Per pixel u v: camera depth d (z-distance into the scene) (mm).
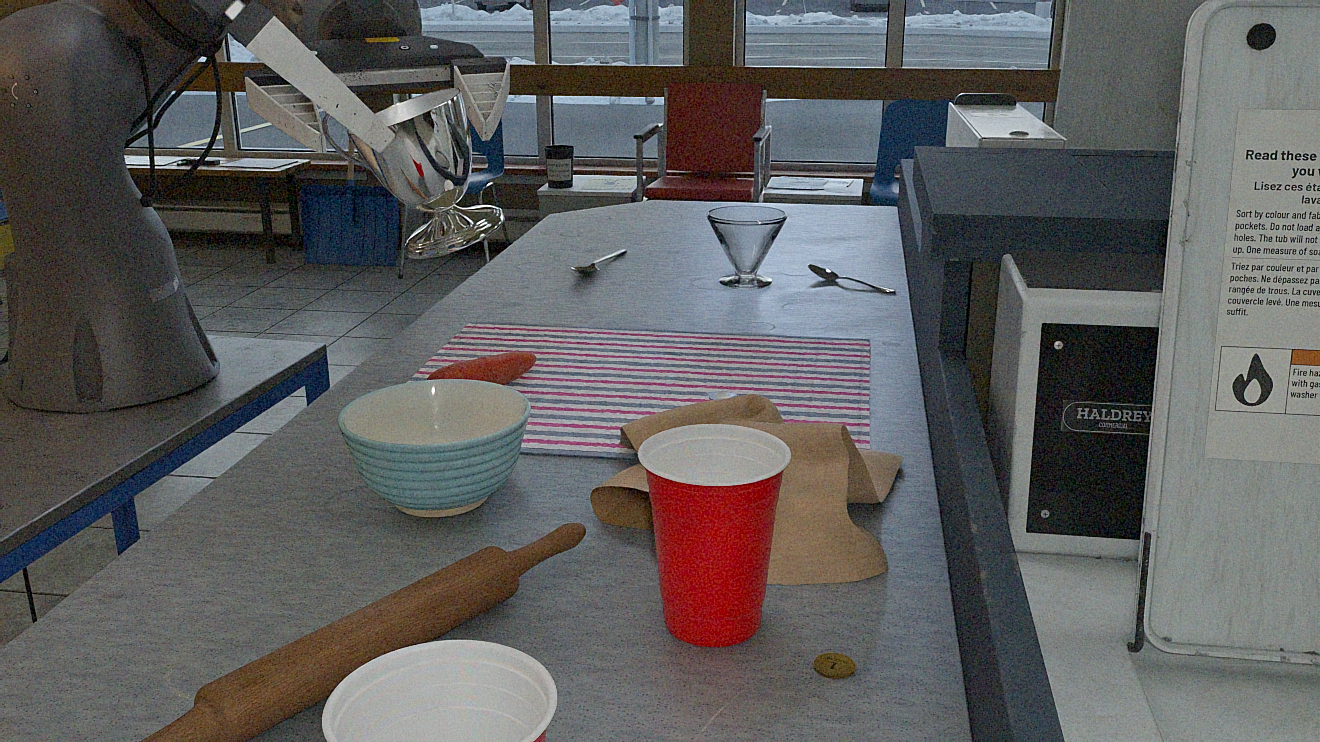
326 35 852
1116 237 979
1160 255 930
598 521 921
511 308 1495
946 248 1004
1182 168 688
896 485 983
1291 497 710
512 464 933
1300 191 684
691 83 5289
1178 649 729
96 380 1380
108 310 1363
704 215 2049
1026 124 1505
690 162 5348
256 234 5988
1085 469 829
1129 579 811
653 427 958
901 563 855
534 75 5462
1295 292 692
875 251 1787
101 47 1298
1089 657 720
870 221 1997
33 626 776
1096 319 812
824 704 692
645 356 1301
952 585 818
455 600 753
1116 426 820
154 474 1271
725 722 676
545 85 5469
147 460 1255
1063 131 1583
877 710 686
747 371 1253
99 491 1185
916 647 749
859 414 1132
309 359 1572
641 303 1516
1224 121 684
